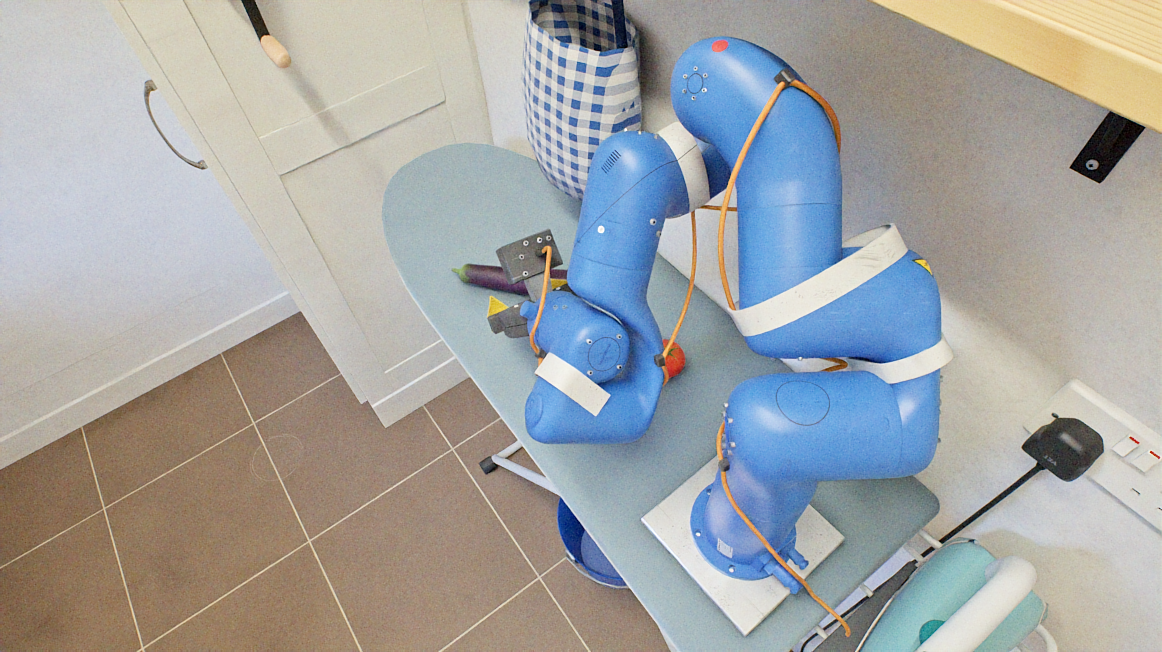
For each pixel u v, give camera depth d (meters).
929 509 0.792
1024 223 0.538
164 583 1.684
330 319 1.505
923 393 0.514
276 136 1.143
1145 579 0.618
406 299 1.622
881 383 0.537
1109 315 0.519
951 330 0.659
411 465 1.837
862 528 0.784
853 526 0.787
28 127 1.422
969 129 0.536
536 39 0.819
